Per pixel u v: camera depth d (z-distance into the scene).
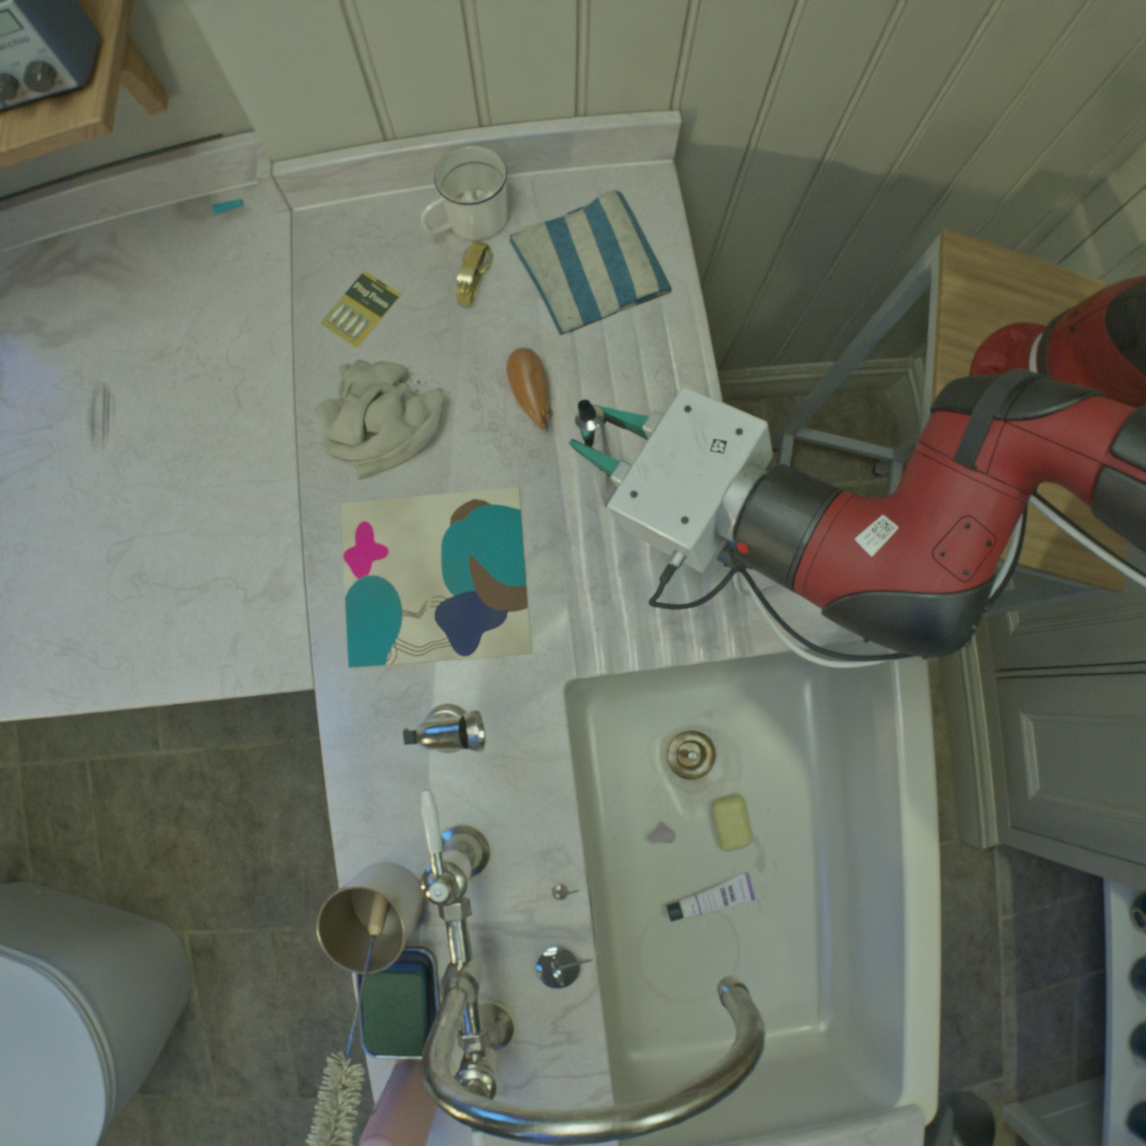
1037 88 0.744
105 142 0.759
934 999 0.788
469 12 0.624
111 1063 1.144
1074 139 0.838
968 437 0.430
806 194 0.990
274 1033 1.634
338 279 0.853
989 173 0.930
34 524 0.826
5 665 0.808
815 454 1.767
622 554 0.815
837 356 1.605
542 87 0.742
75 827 1.688
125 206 0.855
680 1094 0.404
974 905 1.651
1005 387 0.417
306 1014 1.640
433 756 0.795
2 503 0.830
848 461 1.765
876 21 0.656
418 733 0.665
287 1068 1.625
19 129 0.515
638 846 1.024
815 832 1.019
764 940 1.007
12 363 0.849
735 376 1.648
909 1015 0.787
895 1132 0.743
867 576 0.485
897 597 0.473
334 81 0.687
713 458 0.556
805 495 0.514
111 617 0.813
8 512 0.828
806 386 1.725
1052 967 1.629
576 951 0.772
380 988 0.734
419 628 0.805
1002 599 1.068
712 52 0.705
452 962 0.670
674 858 1.024
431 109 0.755
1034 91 0.750
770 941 1.007
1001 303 0.852
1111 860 1.126
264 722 1.713
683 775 1.036
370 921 0.706
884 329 1.108
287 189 0.822
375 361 0.841
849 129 0.841
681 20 0.657
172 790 1.697
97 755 1.707
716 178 0.939
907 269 1.218
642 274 0.826
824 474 1.762
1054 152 0.871
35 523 0.826
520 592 0.808
